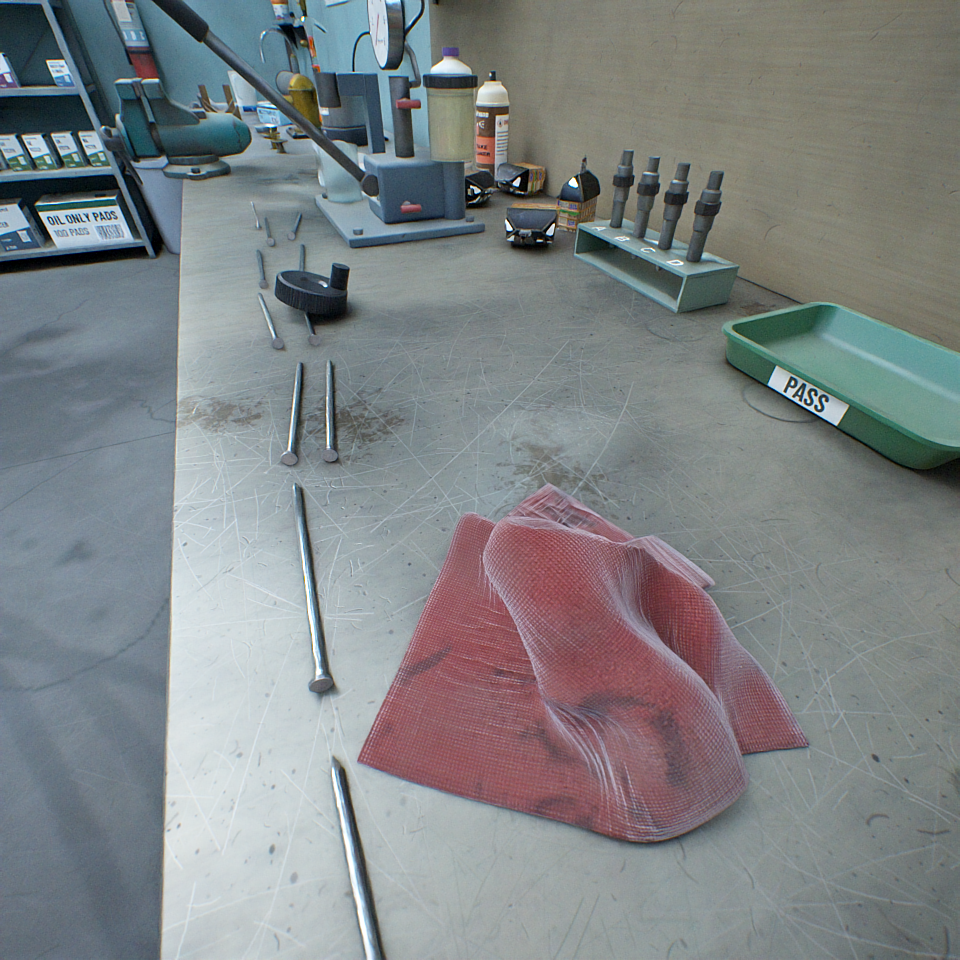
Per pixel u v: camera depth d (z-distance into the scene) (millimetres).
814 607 277
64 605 1340
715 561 301
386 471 363
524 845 194
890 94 468
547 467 367
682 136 690
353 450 381
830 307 512
